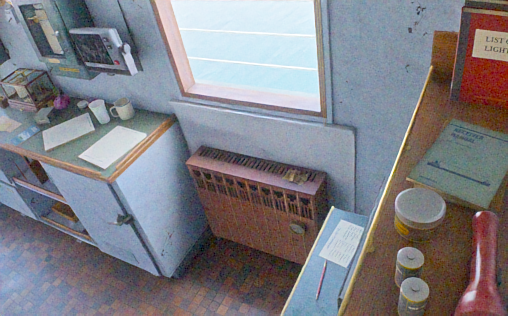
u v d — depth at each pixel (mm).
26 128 2176
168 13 1652
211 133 1954
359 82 1381
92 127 2028
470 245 580
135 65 1891
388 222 638
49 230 2834
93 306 2284
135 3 1637
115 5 1699
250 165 1870
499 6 718
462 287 532
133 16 1692
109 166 1762
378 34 1238
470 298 463
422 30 1164
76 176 1876
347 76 1388
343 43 1314
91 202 2004
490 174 645
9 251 2735
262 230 2052
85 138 1982
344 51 1332
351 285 523
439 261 570
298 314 1136
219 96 1762
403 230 601
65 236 2760
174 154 2059
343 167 1676
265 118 1672
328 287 1184
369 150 1558
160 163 1977
